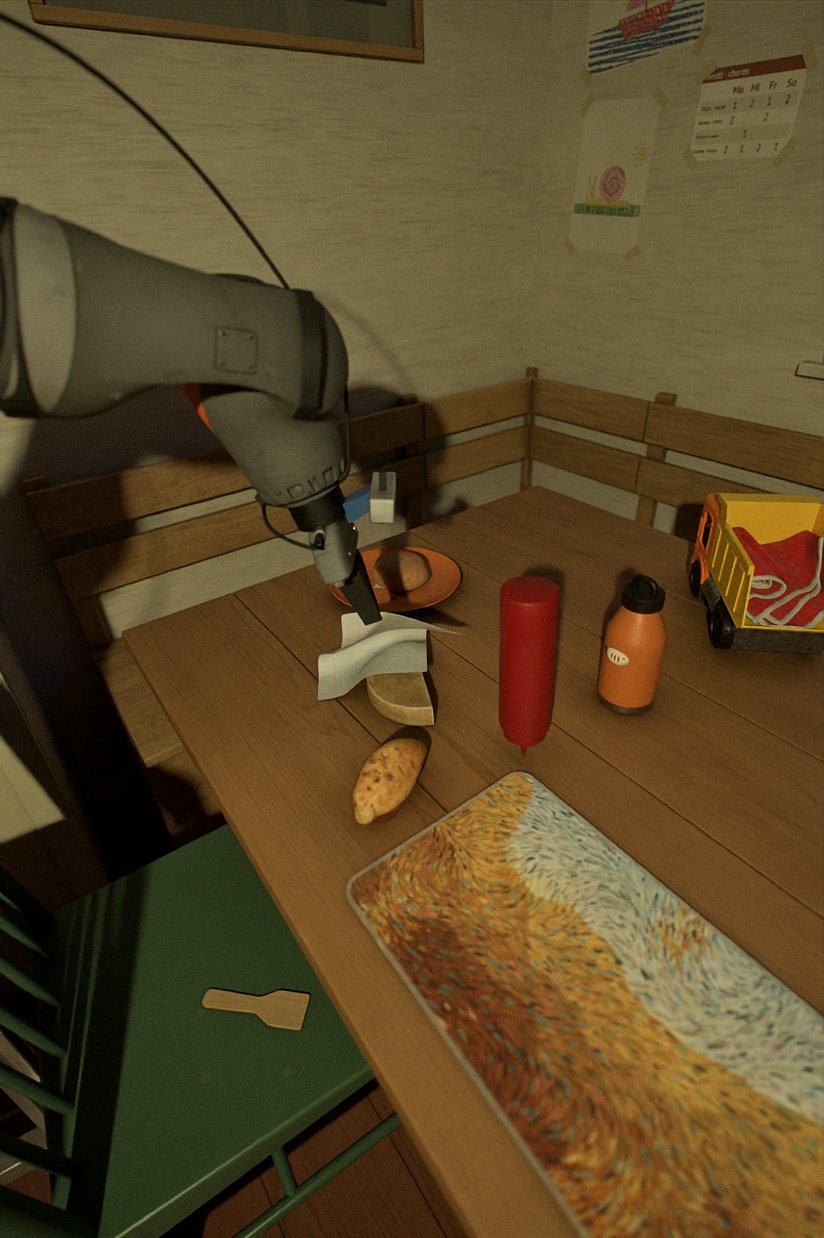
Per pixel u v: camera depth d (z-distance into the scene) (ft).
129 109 3.468
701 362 4.721
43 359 1.299
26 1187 3.137
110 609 4.583
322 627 2.950
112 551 4.251
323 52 3.904
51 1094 2.083
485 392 5.654
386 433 5.193
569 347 5.657
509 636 1.867
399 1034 1.463
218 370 1.515
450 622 2.941
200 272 1.494
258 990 2.480
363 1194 3.062
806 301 4.025
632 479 5.400
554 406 5.824
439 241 4.939
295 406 1.694
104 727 4.952
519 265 5.501
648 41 4.242
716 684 2.482
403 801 2.048
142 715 3.896
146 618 4.781
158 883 2.906
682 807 1.981
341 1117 3.329
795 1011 1.458
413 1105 1.344
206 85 3.630
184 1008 2.434
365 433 5.071
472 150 4.786
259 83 3.782
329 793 2.089
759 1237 1.142
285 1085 2.203
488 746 2.244
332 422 1.938
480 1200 1.210
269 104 3.858
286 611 3.085
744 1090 1.332
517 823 1.940
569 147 4.980
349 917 1.714
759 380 4.428
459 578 3.177
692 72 4.096
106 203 3.580
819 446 4.107
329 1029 2.350
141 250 3.775
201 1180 1.995
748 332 4.376
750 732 2.250
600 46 4.510
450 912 1.700
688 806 1.984
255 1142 2.071
